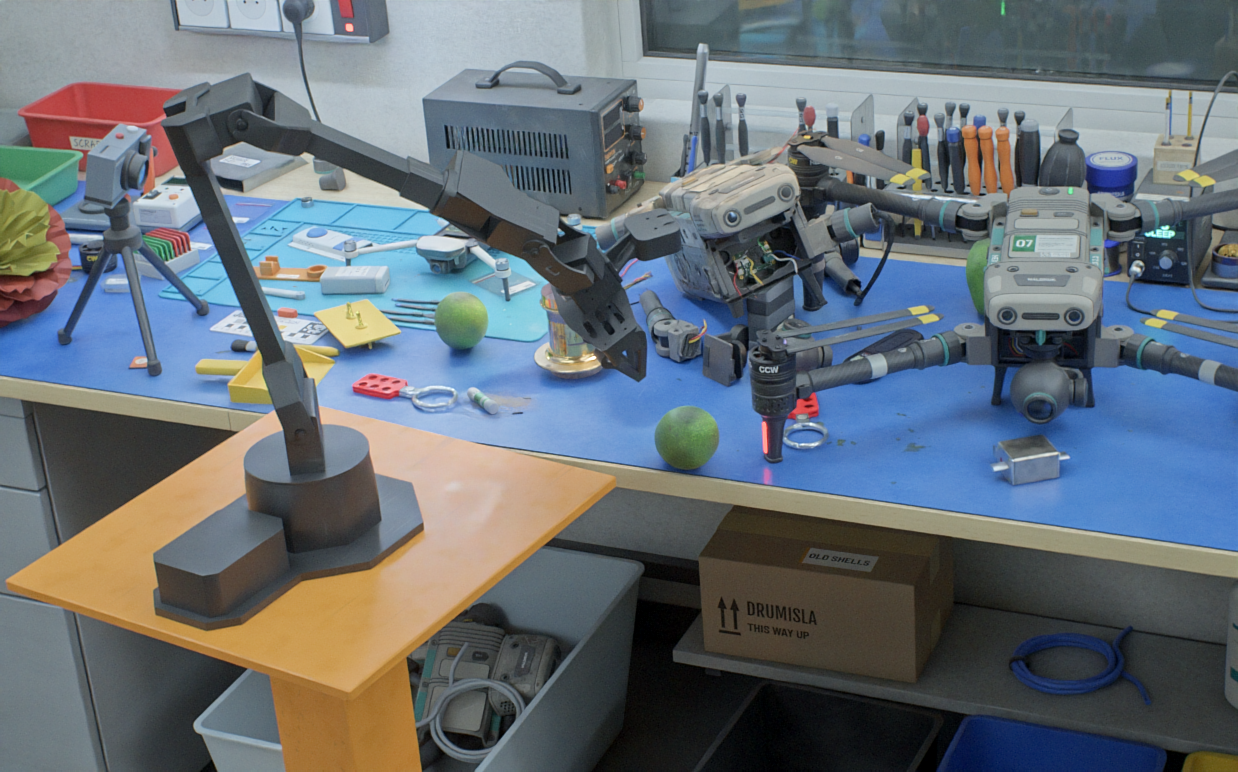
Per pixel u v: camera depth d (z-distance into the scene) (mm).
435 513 2212
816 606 2959
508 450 2416
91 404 2644
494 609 3264
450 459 2315
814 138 2589
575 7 3061
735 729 2907
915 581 2897
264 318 2086
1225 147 2813
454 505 2224
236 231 2076
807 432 2396
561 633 3261
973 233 2470
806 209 2616
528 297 2774
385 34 3189
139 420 2963
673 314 2701
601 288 2156
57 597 2122
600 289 2156
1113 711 2861
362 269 2833
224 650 2012
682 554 3381
